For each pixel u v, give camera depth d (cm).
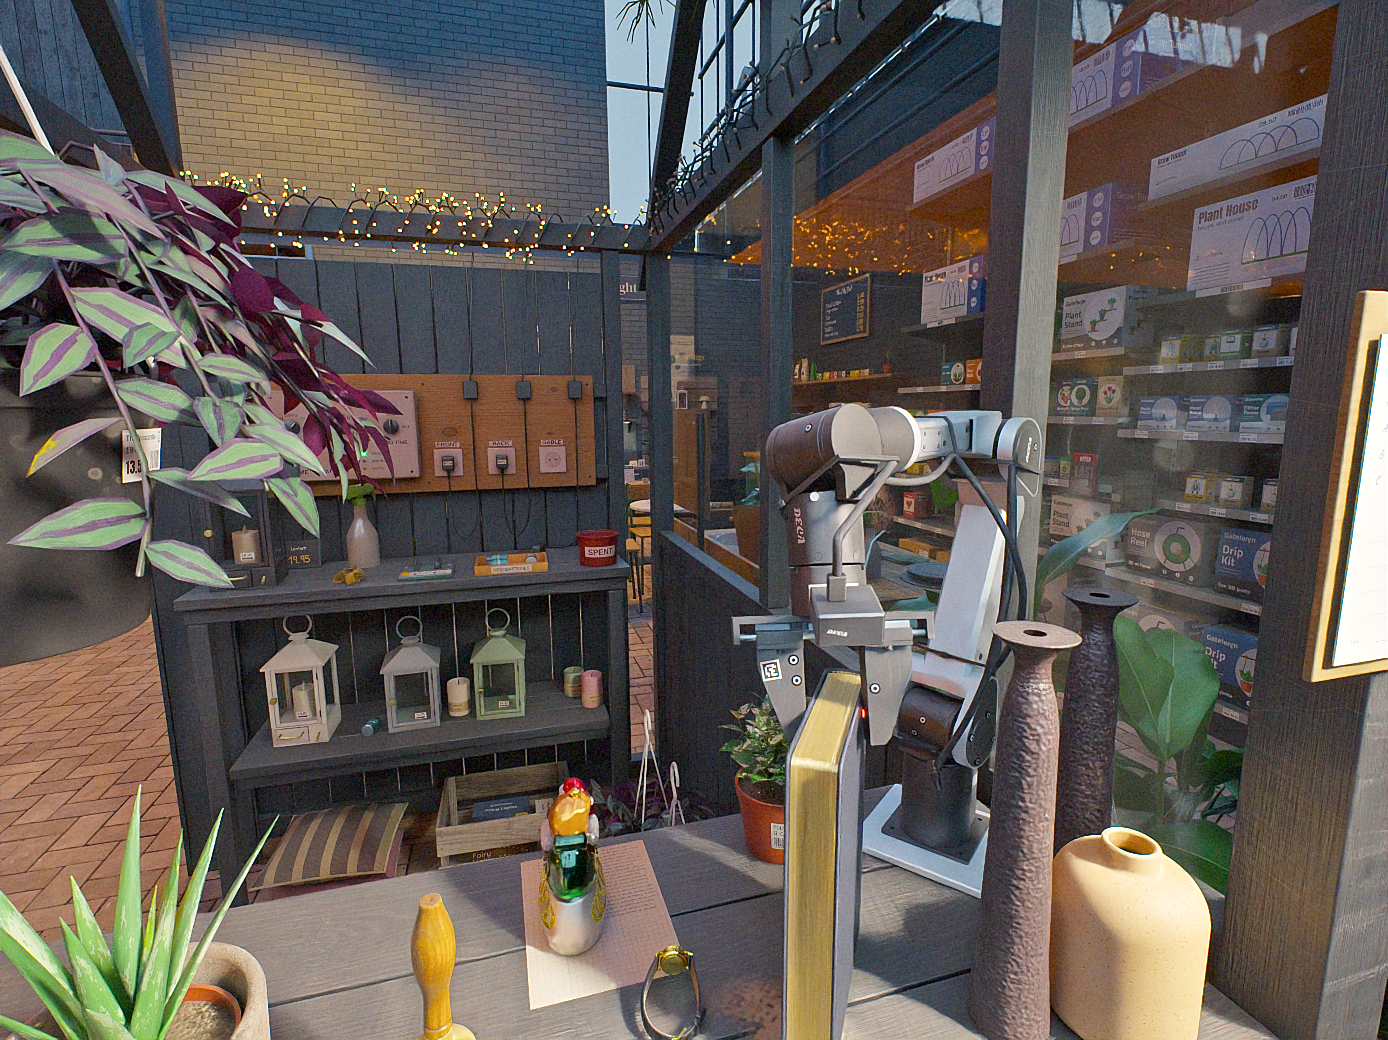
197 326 37.4
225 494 32.9
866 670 49.9
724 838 72.3
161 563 30.2
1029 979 47.7
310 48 694.1
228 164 689.0
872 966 55.6
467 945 58.2
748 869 67.4
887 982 54.0
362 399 49.8
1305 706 46.7
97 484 38.9
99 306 31.9
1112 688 54.6
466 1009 51.9
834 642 42.7
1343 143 43.0
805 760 43.3
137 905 40.4
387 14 708.6
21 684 361.5
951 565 71.4
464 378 209.8
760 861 68.6
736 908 62.2
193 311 37.3
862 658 51.1
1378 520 39.1
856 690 53.6
